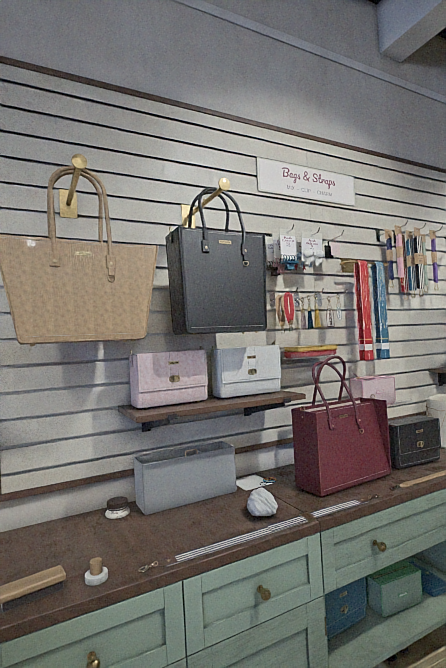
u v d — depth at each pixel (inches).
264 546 37.98
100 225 42.22
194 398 47.08
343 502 45.71
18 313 34.48
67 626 29.68
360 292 64.19
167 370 45.30
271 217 60.71
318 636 40.46
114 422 48.32
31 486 43.82
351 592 50.55
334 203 66.93
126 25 52.12
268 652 38.00
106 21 50.90
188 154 54.66
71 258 36.65
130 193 50.59
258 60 61.83
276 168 61.12
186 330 42.34
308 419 48.48
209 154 56.19
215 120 56.90
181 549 37.10
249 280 45.97
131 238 50.37
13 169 44.46
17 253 34.63
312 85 66.81
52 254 35.67
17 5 46.09
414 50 74.64
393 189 74.05
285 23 64.71
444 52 84.78
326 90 68.26
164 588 33.25
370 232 70.65
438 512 50.60
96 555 36.84
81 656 30.31
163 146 52.99
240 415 56.56
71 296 36.40
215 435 54.58
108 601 31.12
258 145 60.20
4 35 45.31
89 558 36.37
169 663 33.15
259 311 46.49
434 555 62.88
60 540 40.16
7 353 43.34
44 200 45.81
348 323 67.14
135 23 52.71
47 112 46.40
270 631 37.86
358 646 47.64
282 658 38.70
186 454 51.82
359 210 70.37
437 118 82.55
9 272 34.28
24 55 46.19
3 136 44.14
